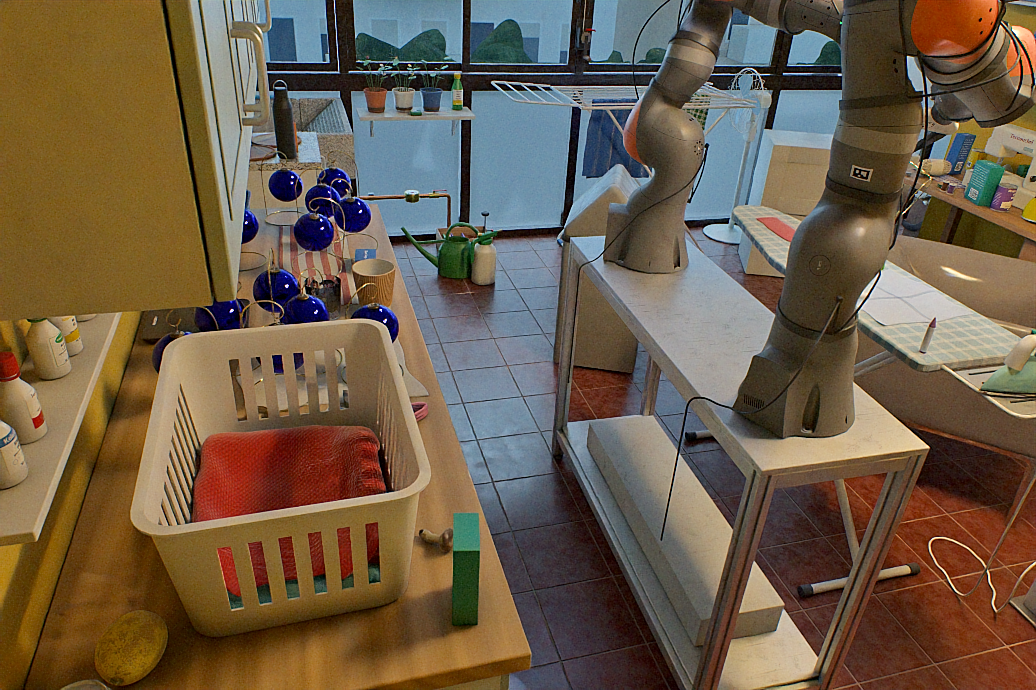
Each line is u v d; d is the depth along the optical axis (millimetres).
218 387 1277
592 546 2421
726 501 2647
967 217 3964
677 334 1864
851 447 1489
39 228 577
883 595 2305
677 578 1989
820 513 2618
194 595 931
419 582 1090
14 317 605
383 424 1263
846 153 1305
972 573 2409
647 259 2173
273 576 949
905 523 2597
